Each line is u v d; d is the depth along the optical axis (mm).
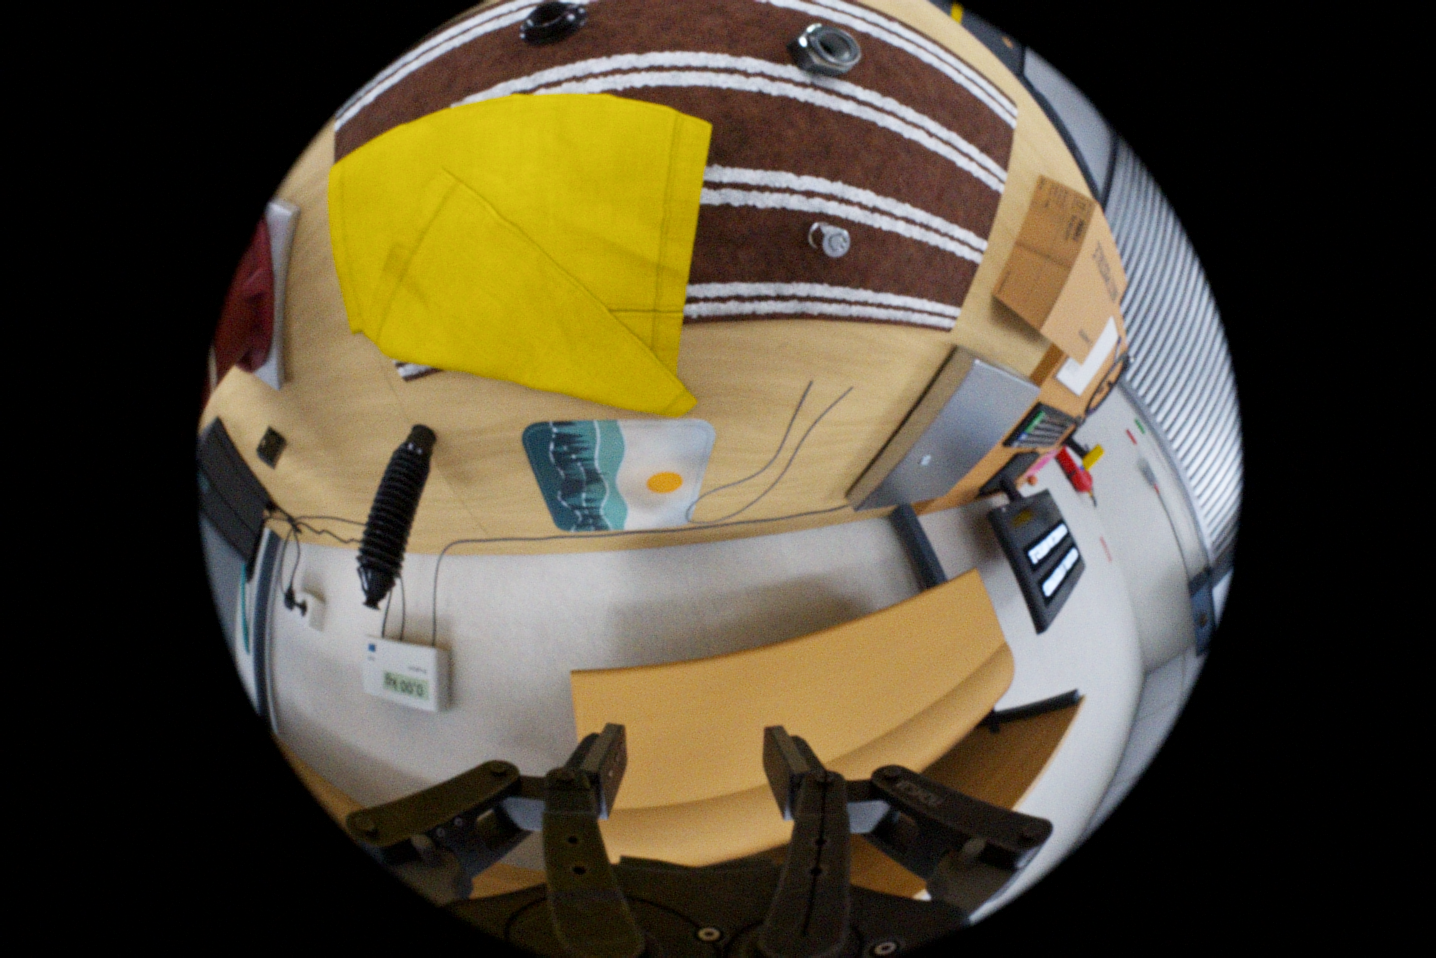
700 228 170
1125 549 820
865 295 230
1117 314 224
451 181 87
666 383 258
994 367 277
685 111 102
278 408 100
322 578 276
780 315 237
